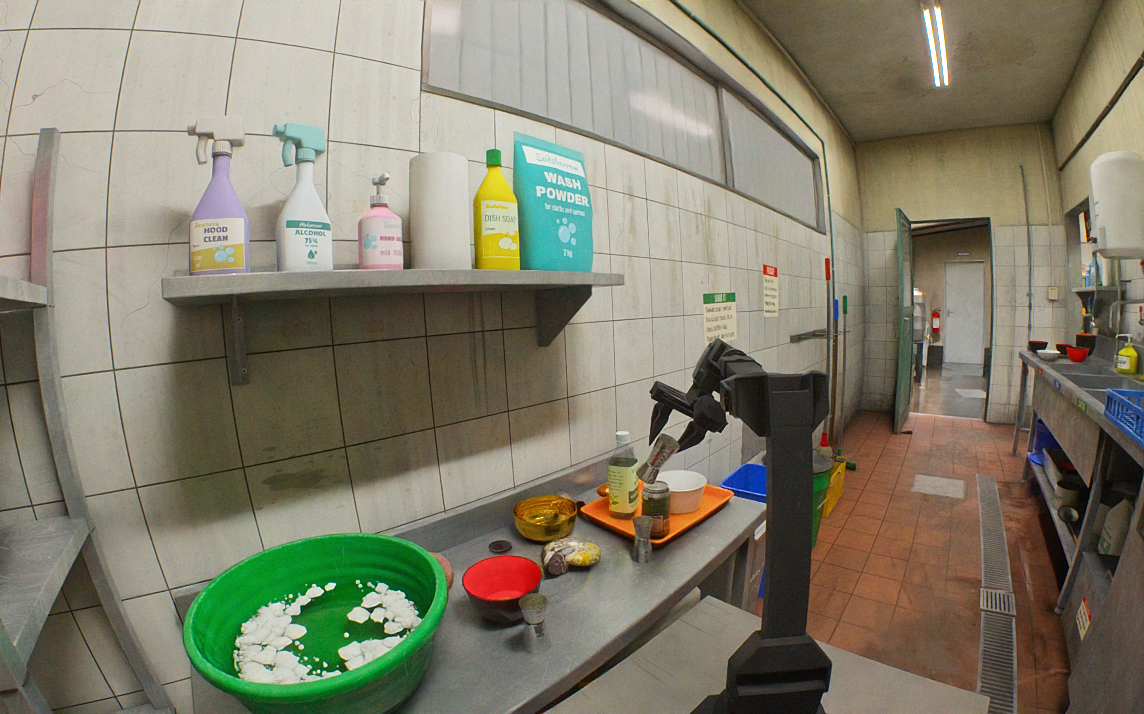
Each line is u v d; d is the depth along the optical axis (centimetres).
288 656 45.3
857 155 407.4
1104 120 142.6
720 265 177.8
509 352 105.8
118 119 45.0
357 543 68.8
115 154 45.8
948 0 155.3
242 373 64.8
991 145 300.4
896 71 247.6
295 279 54.6
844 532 203.6
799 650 33.3
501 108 98.7
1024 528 160.5
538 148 95.7
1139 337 132.8
